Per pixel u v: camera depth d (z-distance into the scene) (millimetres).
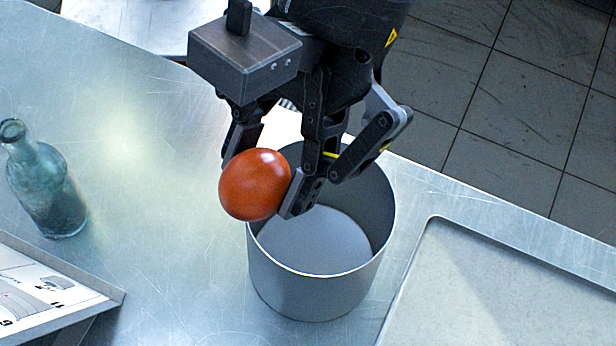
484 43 2041
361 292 696
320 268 756
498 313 743
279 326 730
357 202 742
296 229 775
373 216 724
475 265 766
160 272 750
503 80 1985
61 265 738
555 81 1992
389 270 762
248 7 339
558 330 737
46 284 686
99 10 1061
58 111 832
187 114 837
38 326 582
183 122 832
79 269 735
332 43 399
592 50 2049
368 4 366
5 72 854
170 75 861
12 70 855
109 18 1055
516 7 2107
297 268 755
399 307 742
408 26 2055
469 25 2068
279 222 778
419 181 811
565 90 1980
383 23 377
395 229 783
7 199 779
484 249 775
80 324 718
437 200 801
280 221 779
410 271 759
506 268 766
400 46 2022
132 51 875
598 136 1917
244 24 345
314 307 679
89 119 829
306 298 655
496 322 739
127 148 814
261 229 772
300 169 436
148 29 1049
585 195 1835
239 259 760
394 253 771
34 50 870
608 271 771
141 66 865
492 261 769
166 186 795
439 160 1862
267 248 764
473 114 1930
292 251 764
